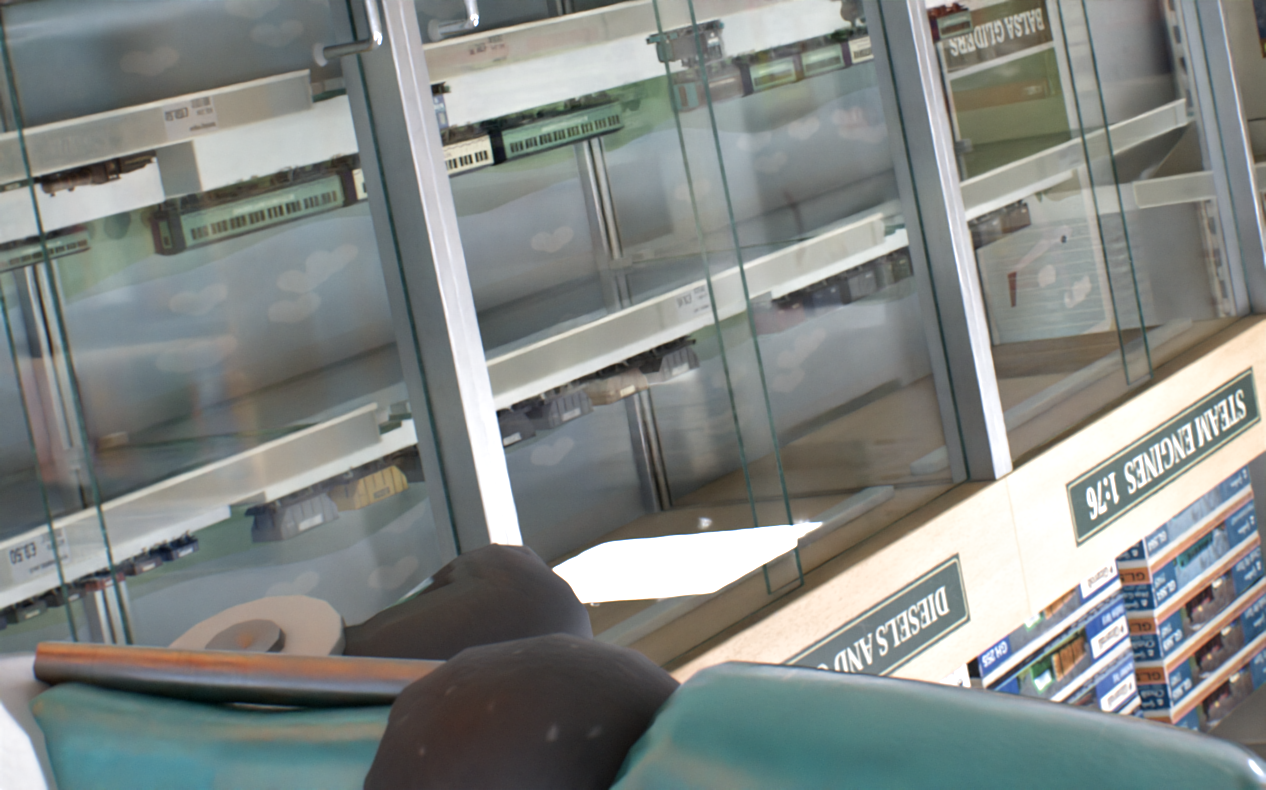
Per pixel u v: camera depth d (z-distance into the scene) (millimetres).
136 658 119
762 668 113
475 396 2409
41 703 117
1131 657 3658
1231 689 3860
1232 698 3859
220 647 146
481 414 2414
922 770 105
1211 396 3746
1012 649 3378
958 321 3192
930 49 3194
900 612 2971
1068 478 3351
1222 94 3971
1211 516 3877
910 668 2975
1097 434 3434
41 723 116
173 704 118
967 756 105
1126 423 3509
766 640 2745
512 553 149
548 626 146
